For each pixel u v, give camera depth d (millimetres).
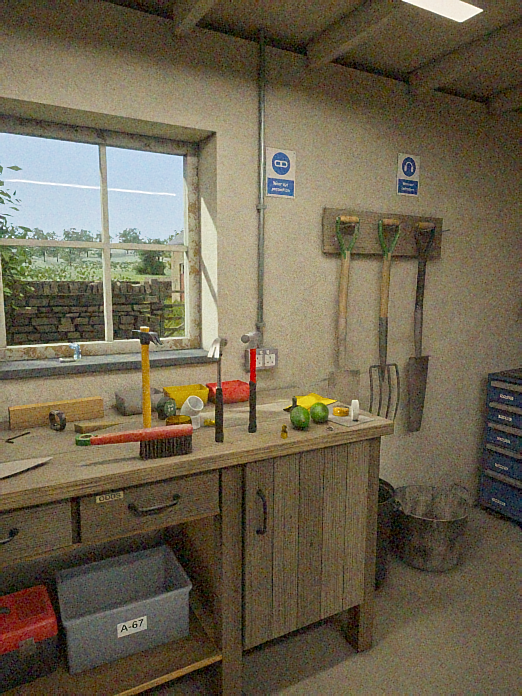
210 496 1454
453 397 2843
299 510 1600
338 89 2206
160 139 2048
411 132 2443
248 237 2080
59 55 1655
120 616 1510
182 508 1414
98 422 1658
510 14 1858
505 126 2772
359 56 2218
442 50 2155
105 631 1495
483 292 2856
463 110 2598
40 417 1647
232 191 2019
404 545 2403
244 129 2011
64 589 1697
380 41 2077
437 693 1671
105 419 1738
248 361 2110
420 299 2496
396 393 2616
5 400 1705
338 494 1673
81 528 1279
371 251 2369
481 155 2707
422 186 2523
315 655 1835
